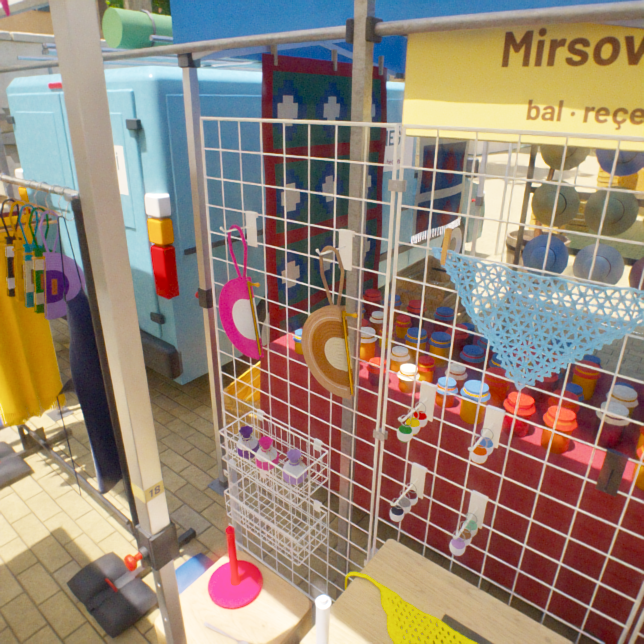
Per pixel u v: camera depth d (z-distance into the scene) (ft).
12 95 9.963
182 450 8.734
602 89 3.241
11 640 5.509
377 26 3.166
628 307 2.539
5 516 7.226
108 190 2.101
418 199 10.600
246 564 4.778
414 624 3.282
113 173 2.099
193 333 9.047
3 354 6.652
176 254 8.340
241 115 8.610
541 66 3.428
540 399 5.764
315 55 7.295
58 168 9.513
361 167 3.559
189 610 4.356
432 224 11.407
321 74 7.159
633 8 2.319
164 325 8.890
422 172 10.375
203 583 4.615
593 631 5.004
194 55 5.403
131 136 7.686
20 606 5.900
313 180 7.636
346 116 7.880
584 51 3.239
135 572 6.260
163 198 7.821
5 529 6.993
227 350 9.861
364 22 3.197
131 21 8.043
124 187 8.192
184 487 7.881
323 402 6.543
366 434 6.206
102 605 5.729
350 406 4.354
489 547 5.499
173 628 3.185
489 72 3.658
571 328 2.756
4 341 6.646
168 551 2.918
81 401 5.418
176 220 8.138
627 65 3.114
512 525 5.238
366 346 6.571
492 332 3.065
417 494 3.888
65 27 1.817
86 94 1.925
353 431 4.162
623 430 4.946
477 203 13.511
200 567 6.212
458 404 5.762
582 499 4.653
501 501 5.237
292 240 7.580
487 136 3.812
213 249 8.889
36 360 7.101
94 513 7.325
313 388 6.605
